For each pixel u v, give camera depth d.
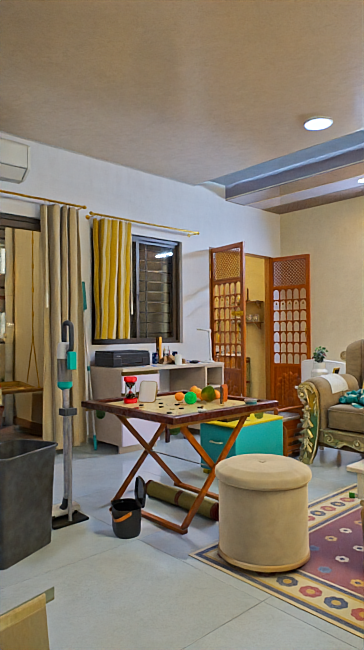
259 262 7.100
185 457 4.170
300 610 1.858
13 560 2.234
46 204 4.253
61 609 1.877
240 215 6.270
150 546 2.426
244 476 2.132
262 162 4.981
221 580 2.088
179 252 5.607
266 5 2.601
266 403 2.897
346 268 6.091
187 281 5.616
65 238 4.346
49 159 4.476
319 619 1.799
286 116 3.930
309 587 2.015
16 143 4.051
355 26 2.786
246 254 6.365
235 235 6.196
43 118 3.934
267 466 2.218
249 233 6.384
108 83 3.394
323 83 3.417
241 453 3.494
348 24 2.767
